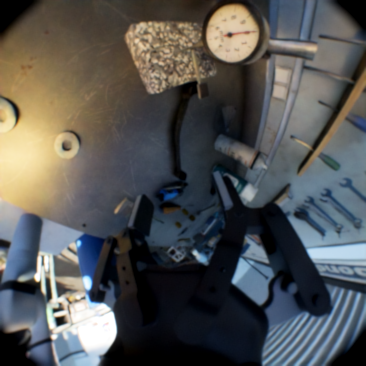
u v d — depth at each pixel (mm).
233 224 50
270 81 218
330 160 158
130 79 113
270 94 257
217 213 1129
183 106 191
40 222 166
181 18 65
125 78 107
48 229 205
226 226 51
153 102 164
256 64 185
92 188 169
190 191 449
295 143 285
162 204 365
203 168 417
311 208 309
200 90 122
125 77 106
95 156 147
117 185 210
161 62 95
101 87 93
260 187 647
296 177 362
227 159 536
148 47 70
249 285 4603
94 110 107
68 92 65
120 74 98
